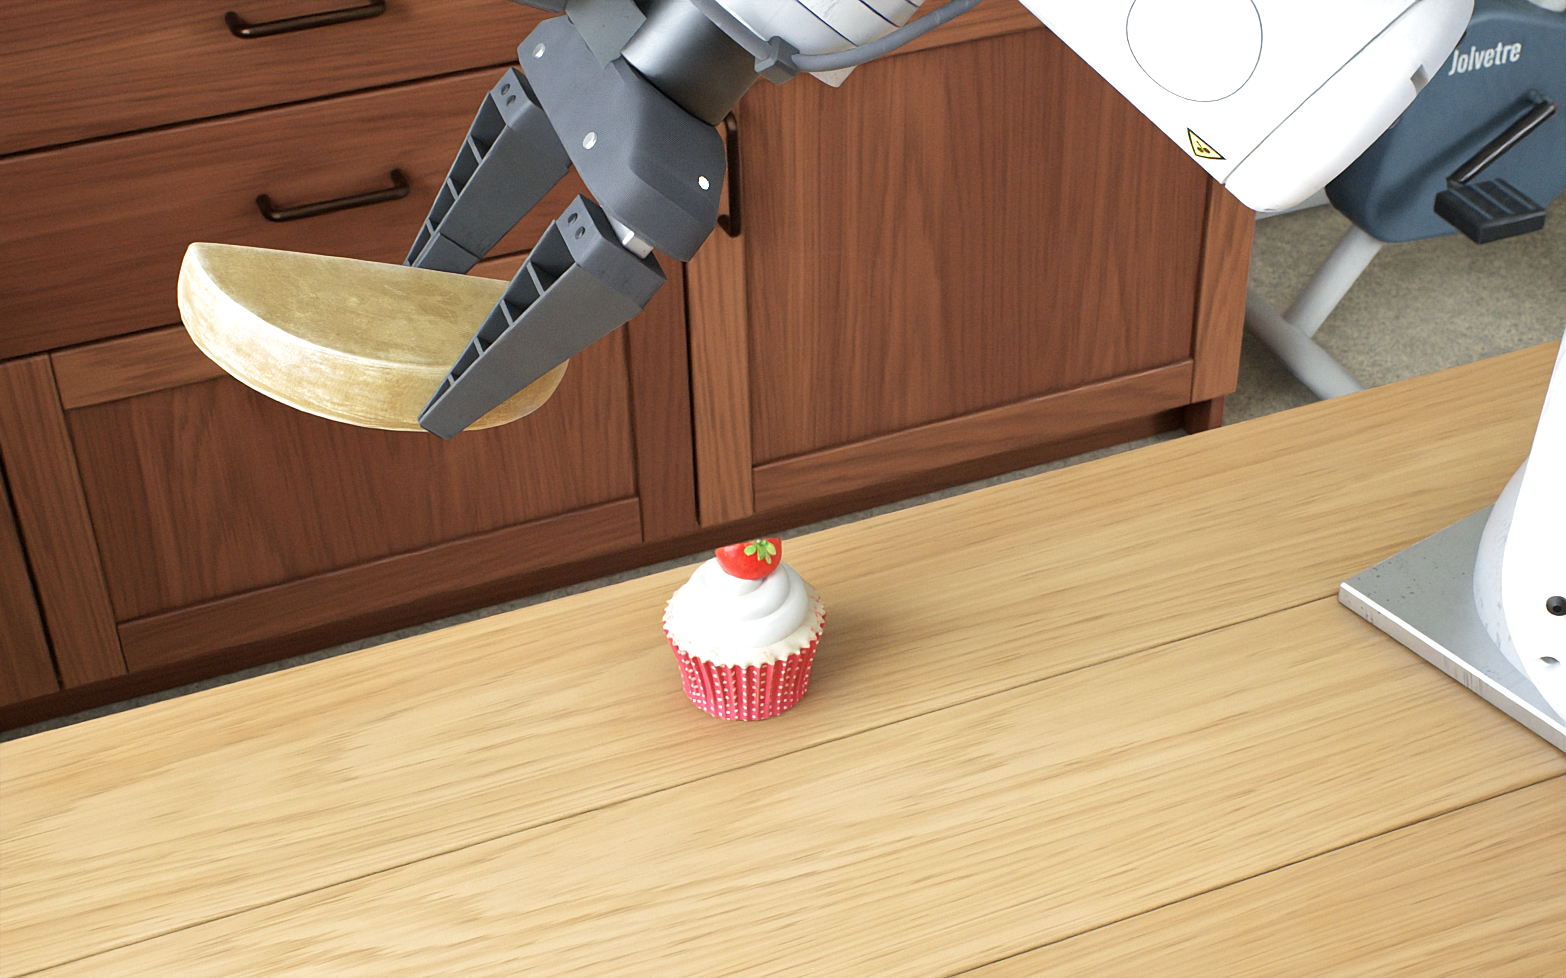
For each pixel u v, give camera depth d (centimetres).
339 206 184.0
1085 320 227.4
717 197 73.9
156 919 89.1
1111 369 232.4
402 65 183.5
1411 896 89.4
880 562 107.1
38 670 201.1
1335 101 70.2
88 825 93.4
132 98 176.3
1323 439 114.9
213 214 184.1
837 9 71.9
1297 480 112.1
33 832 93.1
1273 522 109.3
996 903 89.3
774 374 215.9
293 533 204.5
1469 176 243.4
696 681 97.7
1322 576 105.9
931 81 204.9
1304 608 104.0
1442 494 111.0
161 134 178.8
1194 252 228.2
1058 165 215.6
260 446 198.3
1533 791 94.1
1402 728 97.3
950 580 105.9
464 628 103.5
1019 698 99.2
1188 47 70.8
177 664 215.1
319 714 98.8
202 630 205.5
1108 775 95.2
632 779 95.3
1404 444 114.5
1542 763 95.5
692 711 98.7
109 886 90.6
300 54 179.6
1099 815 93.2
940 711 98.5
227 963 87.2
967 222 215.1
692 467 217.3
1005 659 101.3
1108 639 102.3
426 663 101.5
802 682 98.6
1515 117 248.1
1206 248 227.7
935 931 88.2
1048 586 105.5
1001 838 92.2
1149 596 104.8
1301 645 101.8
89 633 201.1
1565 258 278.9
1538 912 88.6
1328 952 87.1
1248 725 97.6
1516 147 250.6
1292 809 93.4
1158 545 107.9
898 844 92.0
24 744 97.5
